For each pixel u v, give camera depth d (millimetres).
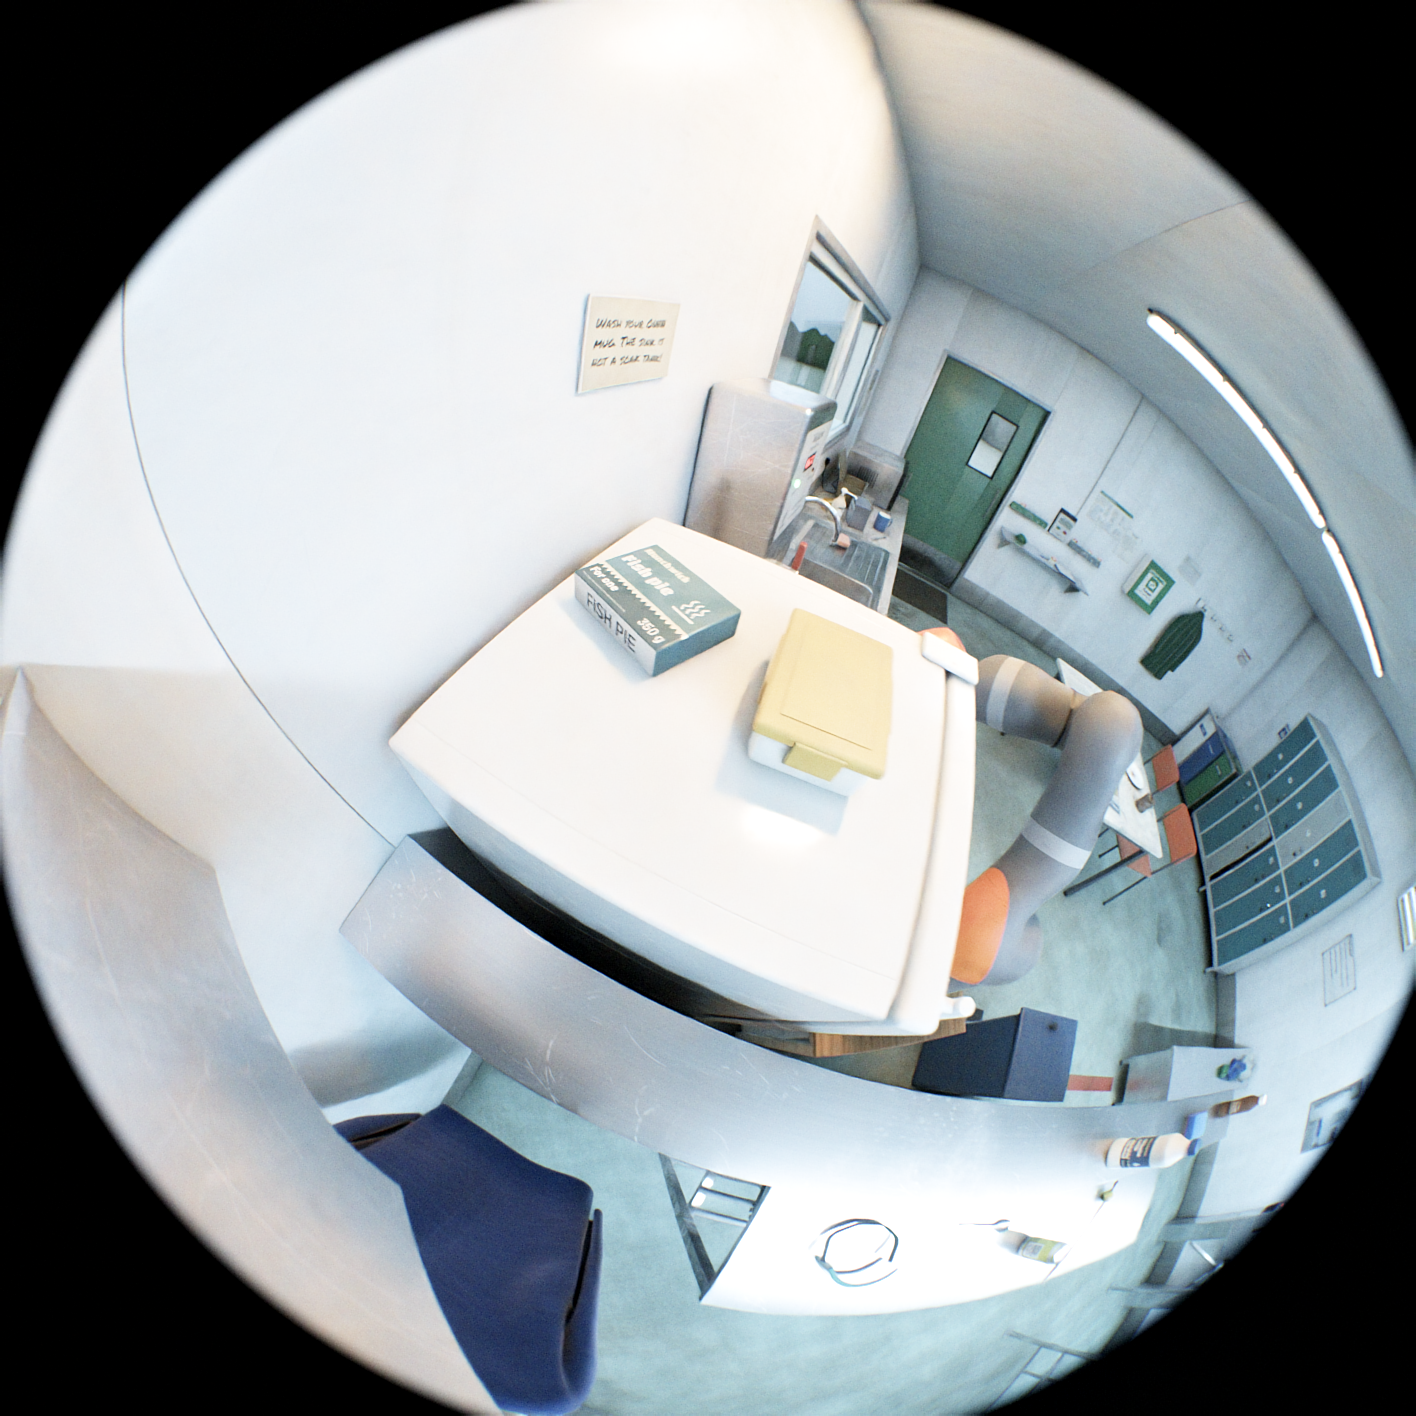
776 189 356
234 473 116
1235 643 2309
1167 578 2417
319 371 133
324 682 273
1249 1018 1000
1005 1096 827
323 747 293
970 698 580
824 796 421
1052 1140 314
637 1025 402
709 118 156
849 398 2402
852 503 2111
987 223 789
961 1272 241
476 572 414
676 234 316
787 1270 295
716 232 361
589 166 155
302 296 79
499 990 386
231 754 187
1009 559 3359
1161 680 3137
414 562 324
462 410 276
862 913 353
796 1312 217
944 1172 303
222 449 97
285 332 88
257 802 222
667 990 828
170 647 112
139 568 69
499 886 815
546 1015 384
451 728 375
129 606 68
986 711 680
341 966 367
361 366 162
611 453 527
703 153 212
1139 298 582
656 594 490
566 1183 502
